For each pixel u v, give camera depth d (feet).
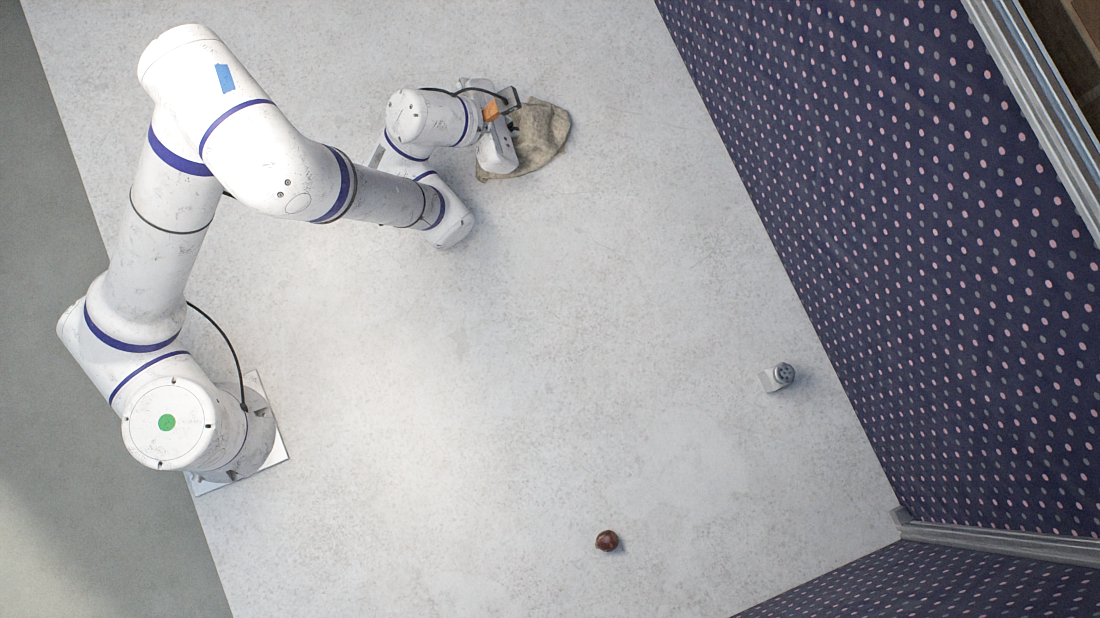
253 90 3.541
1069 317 3.320
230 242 5.840
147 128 5.983
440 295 5.786
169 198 3.862
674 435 5.630
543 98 6.052
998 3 2.977
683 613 5.427
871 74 3.946
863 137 4.226
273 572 5.449
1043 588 3.671
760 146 5.432
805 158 4.907
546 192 5.926
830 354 5.681
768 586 5.462
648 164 5.970
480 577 5.455
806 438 5.635
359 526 5.506
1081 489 3.677
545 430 5.628
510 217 5.890
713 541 5.510
